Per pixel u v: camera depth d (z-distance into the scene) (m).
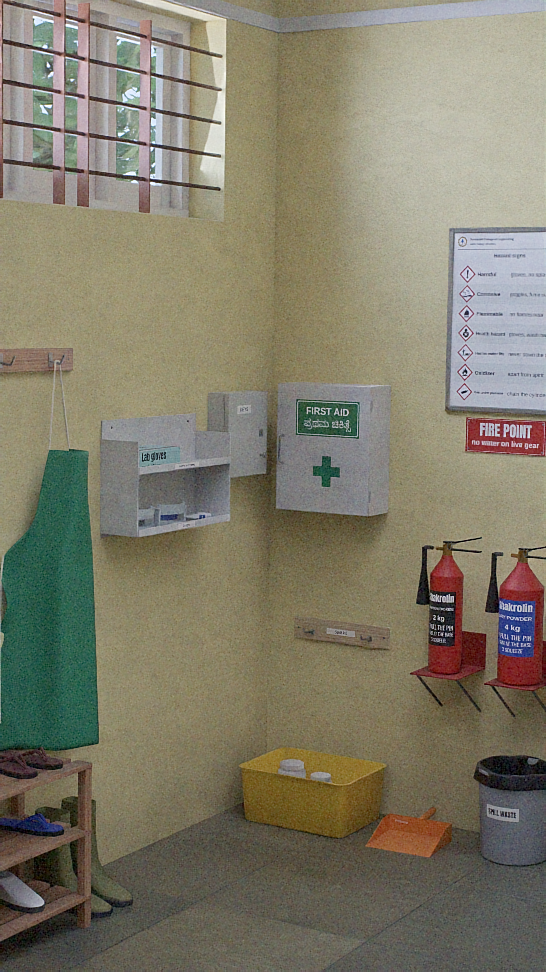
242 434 5.947
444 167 5.842
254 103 6.037
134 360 5.513
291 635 6.316
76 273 5.220
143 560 5.632
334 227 6.085
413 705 6.071
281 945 4.875
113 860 5.597
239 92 5.948
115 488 5.364
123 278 5.431
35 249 5.042
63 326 5.182
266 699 6.388
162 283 5.620
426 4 5.830
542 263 5.669
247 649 6.245
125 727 5.606
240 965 4.721
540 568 5.774
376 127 5.966
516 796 5.573
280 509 6.298
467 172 5.799
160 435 5.658
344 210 6.059
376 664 6.137
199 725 5.997
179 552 5.814
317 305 6.147
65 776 4.844
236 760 6.230
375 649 6.134
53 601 5.065
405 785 6.113
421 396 5.957
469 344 5.831
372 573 6.116
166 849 5.725
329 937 4.943
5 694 5.049
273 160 6.175
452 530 5.935
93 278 5.295
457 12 5.755
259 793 6.015
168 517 5.670
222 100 5.879
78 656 5.136
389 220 5.969
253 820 6.047
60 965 4.699
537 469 5.751
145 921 5.048
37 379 5.091
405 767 6.108
